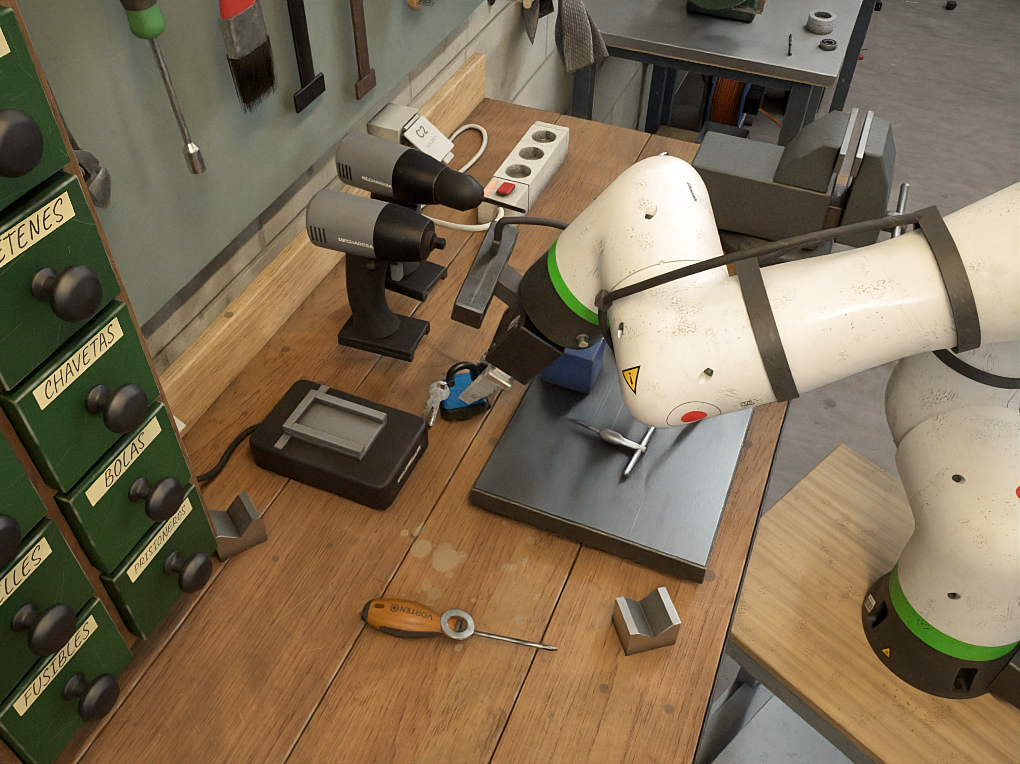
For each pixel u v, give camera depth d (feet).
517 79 5.839
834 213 3.979
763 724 4.822
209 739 2.585
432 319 3.867
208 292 3.375
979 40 12.523
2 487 1.781
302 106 3.325
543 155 4.536
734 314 2.188
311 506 3.164
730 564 3.021
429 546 3.054
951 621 2.930
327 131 3.652
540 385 3.413
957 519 2.796
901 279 2.084
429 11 4.193
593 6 6.521
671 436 3.242
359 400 3.331
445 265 4.128
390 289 3.760
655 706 2.671
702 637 2.831
